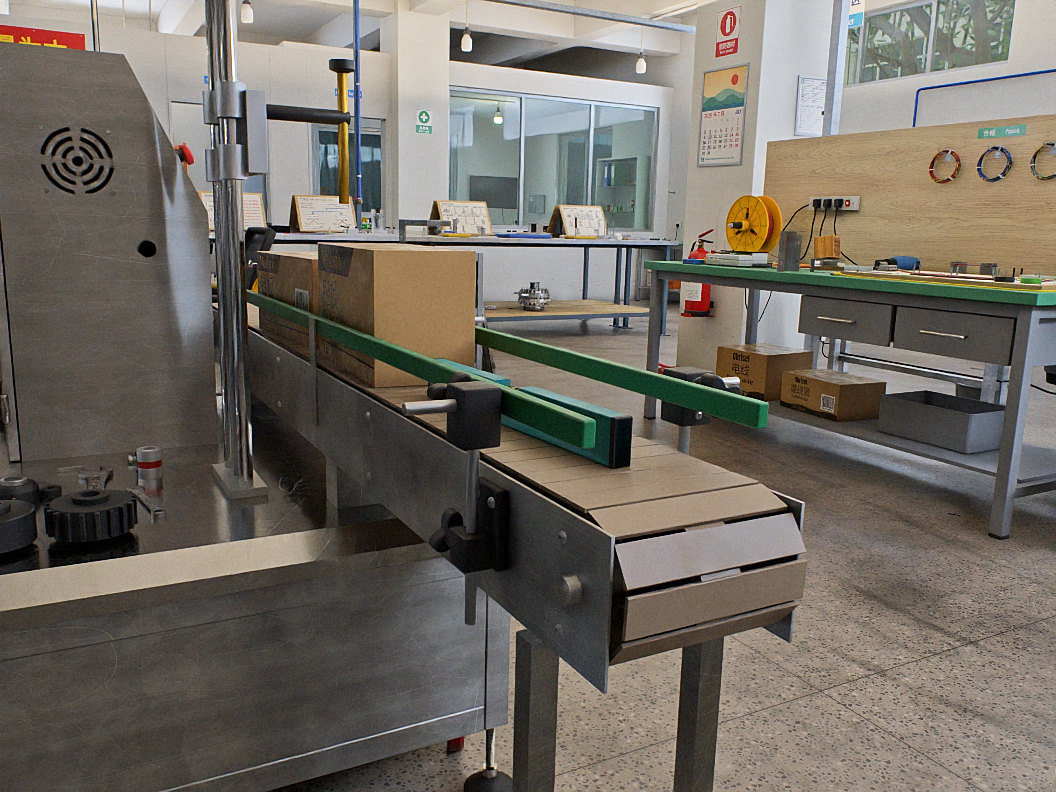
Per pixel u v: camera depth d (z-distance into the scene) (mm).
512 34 10341
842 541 2772
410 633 1353
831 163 4196
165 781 1210
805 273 3466
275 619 1243
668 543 706
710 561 716
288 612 1251
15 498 1329
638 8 9327
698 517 737
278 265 1688
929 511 3094
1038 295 2629
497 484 843
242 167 1316
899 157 3862
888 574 2513
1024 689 1894
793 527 768
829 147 4199
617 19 8994
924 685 1900
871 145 3987
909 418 3381
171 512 1327
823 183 4247
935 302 2976
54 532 1181
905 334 3096
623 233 11425
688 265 4047
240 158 1312
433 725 1400
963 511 3104
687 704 910
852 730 1721
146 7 11318
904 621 2211
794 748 1656
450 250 1227
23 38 7936
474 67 10037
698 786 918
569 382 5453
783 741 1678
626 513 723
